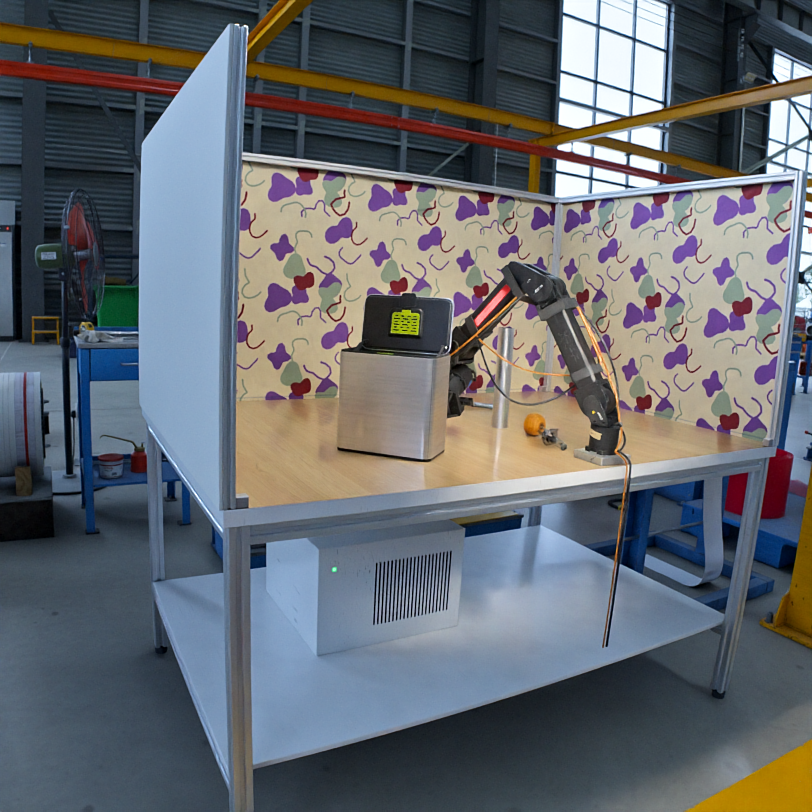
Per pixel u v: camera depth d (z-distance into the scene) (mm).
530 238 2268
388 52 13768
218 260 923
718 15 18182
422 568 1581
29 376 2688
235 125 892
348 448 1363
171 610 1659
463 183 2089
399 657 1502
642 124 9816
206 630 1573
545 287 1381
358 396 1339
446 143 14752
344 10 13140
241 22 12282
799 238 1525
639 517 2436
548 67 15696
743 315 1686
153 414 1531
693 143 18443
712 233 1757
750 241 1654
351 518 1084
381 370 1314
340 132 13599
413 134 14364
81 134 11366
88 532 2719
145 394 1647
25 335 10819
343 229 1953
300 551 1550
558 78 15655
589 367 1359
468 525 2828
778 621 2110
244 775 1081
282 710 1279
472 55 14449
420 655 1514
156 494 1792
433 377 1285
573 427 1735
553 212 2296
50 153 11166
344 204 1941
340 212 1940
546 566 2061
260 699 1311
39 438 2598
